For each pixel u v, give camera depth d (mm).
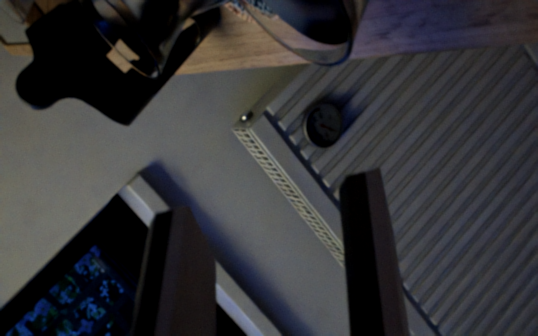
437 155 1515
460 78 1521
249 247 1478
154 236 161
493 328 1625
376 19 417
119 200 1544
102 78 520
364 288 137
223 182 1441
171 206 1403
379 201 152
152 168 1381
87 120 1323
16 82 492
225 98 1426
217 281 1430
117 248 1560
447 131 1528
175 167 1399
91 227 1534
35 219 1304
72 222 1330
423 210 1523
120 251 1564
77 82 512
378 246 144
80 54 505
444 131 1516
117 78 526
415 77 1483
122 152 1355
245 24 553
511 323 1652
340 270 1570
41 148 1296
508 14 334
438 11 370
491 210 1587
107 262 2981
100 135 1335
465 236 1565
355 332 132
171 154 1393
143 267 157
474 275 1586
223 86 1422
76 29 519
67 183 1320
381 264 141
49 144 1301
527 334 1665
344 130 1423
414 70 1473
